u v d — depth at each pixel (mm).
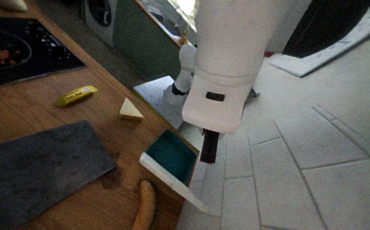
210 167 397
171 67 1436
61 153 220
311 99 279
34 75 250
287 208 164
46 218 165
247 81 106
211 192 309
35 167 182
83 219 200
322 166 166
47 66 281
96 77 380
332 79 267
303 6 89
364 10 77
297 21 98
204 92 110
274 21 70
